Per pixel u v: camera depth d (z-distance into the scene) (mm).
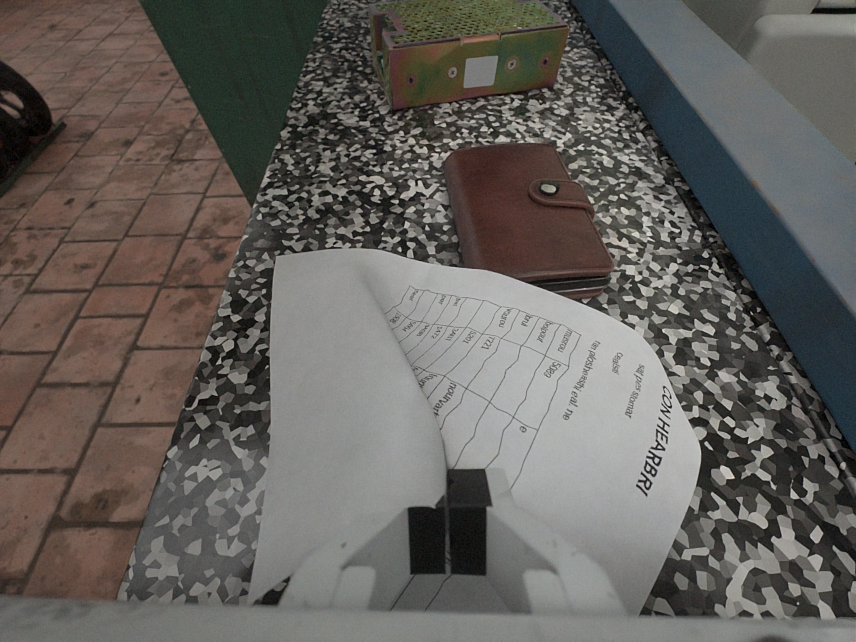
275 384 133
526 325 135
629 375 122
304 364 125
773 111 198
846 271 138
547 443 105
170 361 1211
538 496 99
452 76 247
